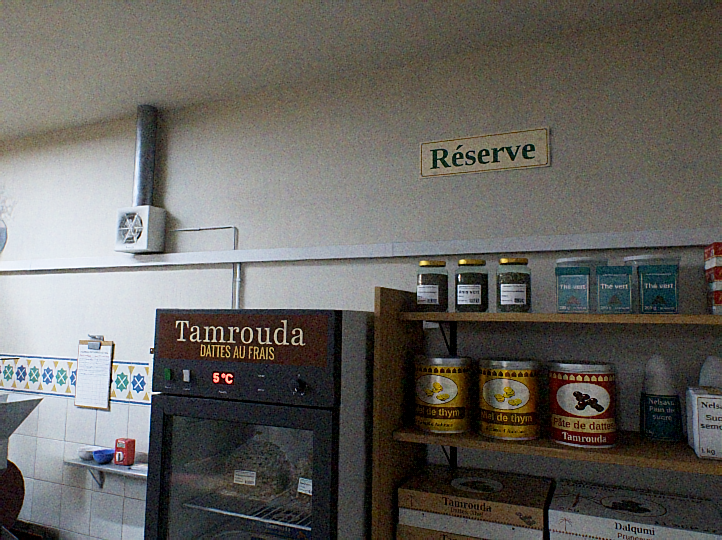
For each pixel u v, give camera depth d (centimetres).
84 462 238.1
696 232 159.8
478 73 195.5
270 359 142.6
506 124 189.5
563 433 144.8
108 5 170.1
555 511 139.2
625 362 167.3
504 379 151.2
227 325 149.3
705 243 158.6
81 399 257.9
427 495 152.4
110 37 189.7
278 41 190.7
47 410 268.1
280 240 222.8
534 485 160.3
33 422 271.3
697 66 167.1
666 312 140.2
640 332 166.4
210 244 237.5
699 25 168.0
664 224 166.7
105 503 246.9
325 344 136.5
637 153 171.7
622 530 132.4
